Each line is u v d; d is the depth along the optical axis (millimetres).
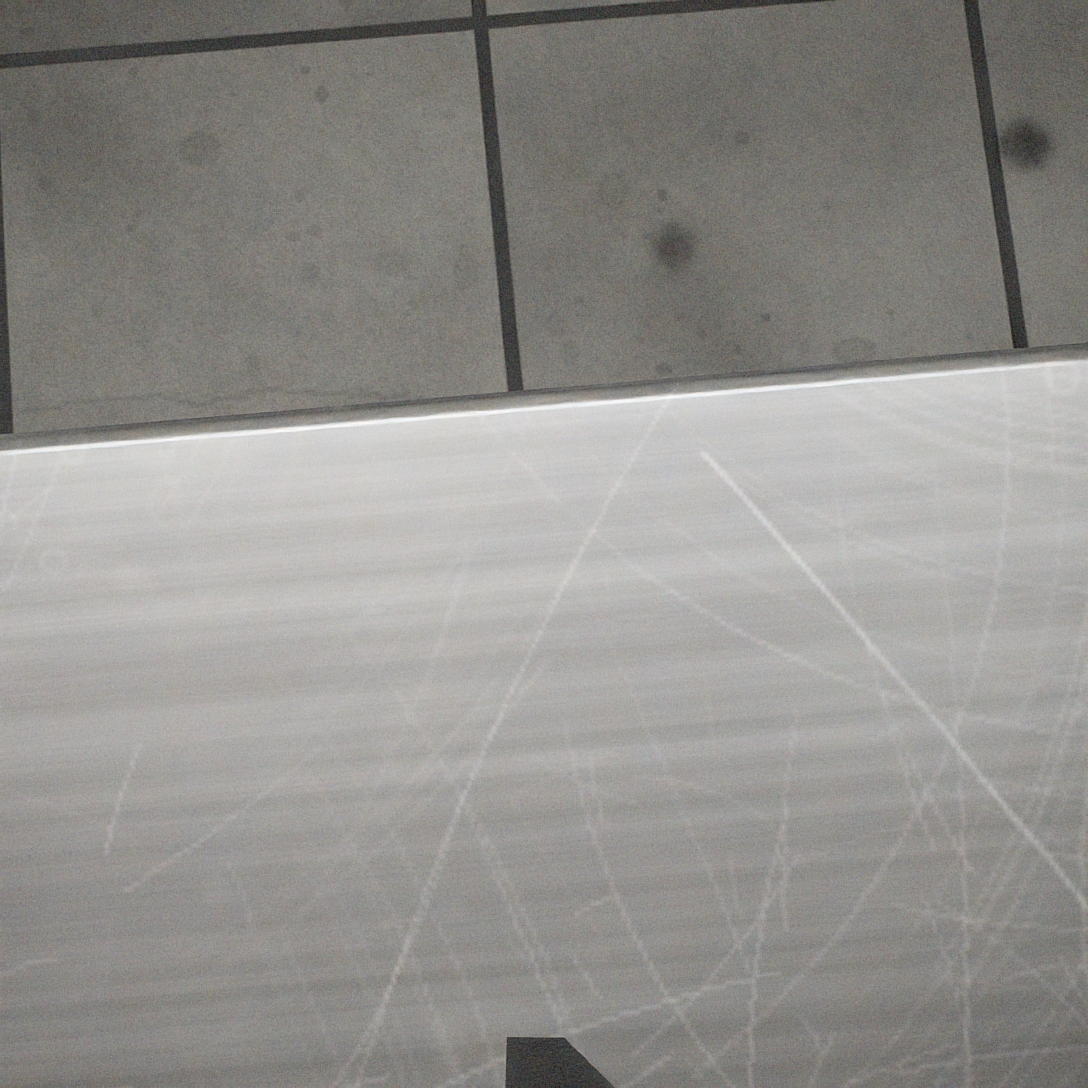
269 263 1260
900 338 1251
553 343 1250
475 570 369
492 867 359
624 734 363
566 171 1272
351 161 1273
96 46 1288
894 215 1266
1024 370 376
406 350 1249
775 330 1252
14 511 371
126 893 358
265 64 1285
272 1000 354
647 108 1280
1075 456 373
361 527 370
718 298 1256
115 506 371
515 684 365
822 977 355
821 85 1282
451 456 373
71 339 1251
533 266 1260
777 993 354
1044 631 367
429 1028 353
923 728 363
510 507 371
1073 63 1285
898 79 1283
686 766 362
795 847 359
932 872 358
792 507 371
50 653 366
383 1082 352
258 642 366
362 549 370
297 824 360
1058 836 360
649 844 359
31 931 357
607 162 1273
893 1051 353
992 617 367
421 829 360
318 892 358
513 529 370
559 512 371
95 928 357
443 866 359
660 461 373
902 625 367
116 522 371
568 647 366
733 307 1254
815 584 368
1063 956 356
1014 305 1254
